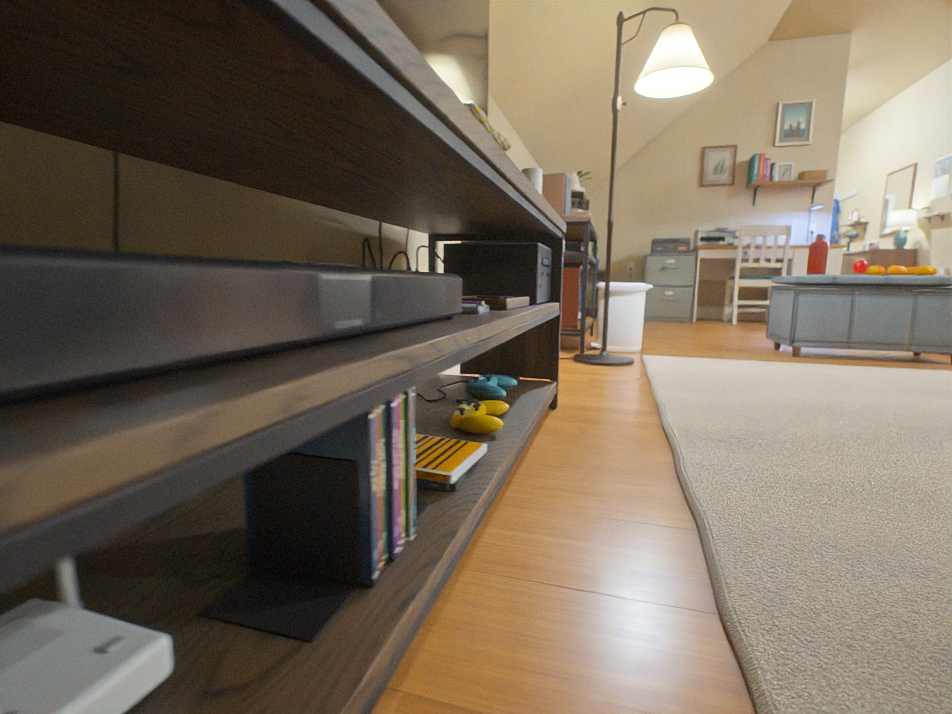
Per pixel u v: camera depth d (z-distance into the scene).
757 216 5.051
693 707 0.416
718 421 1.274
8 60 0.315
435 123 0.407
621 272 5.489
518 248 1.115
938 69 5.329
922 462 0.994
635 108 3.833
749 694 0.430
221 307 0.267
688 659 0.469
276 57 0.306
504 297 1.061
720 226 5.157
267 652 0.360
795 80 4.805
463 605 0.543
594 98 3.059
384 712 0.407
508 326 0.727
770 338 2.780
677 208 5.246
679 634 0.503
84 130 0.463
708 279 5.187
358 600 0.420
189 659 0.352
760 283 4.478
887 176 6.209
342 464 0.423
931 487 0.869
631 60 2.921
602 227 5.480
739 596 0.549
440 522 0.559
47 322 0.186
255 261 0.302
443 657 0.467
